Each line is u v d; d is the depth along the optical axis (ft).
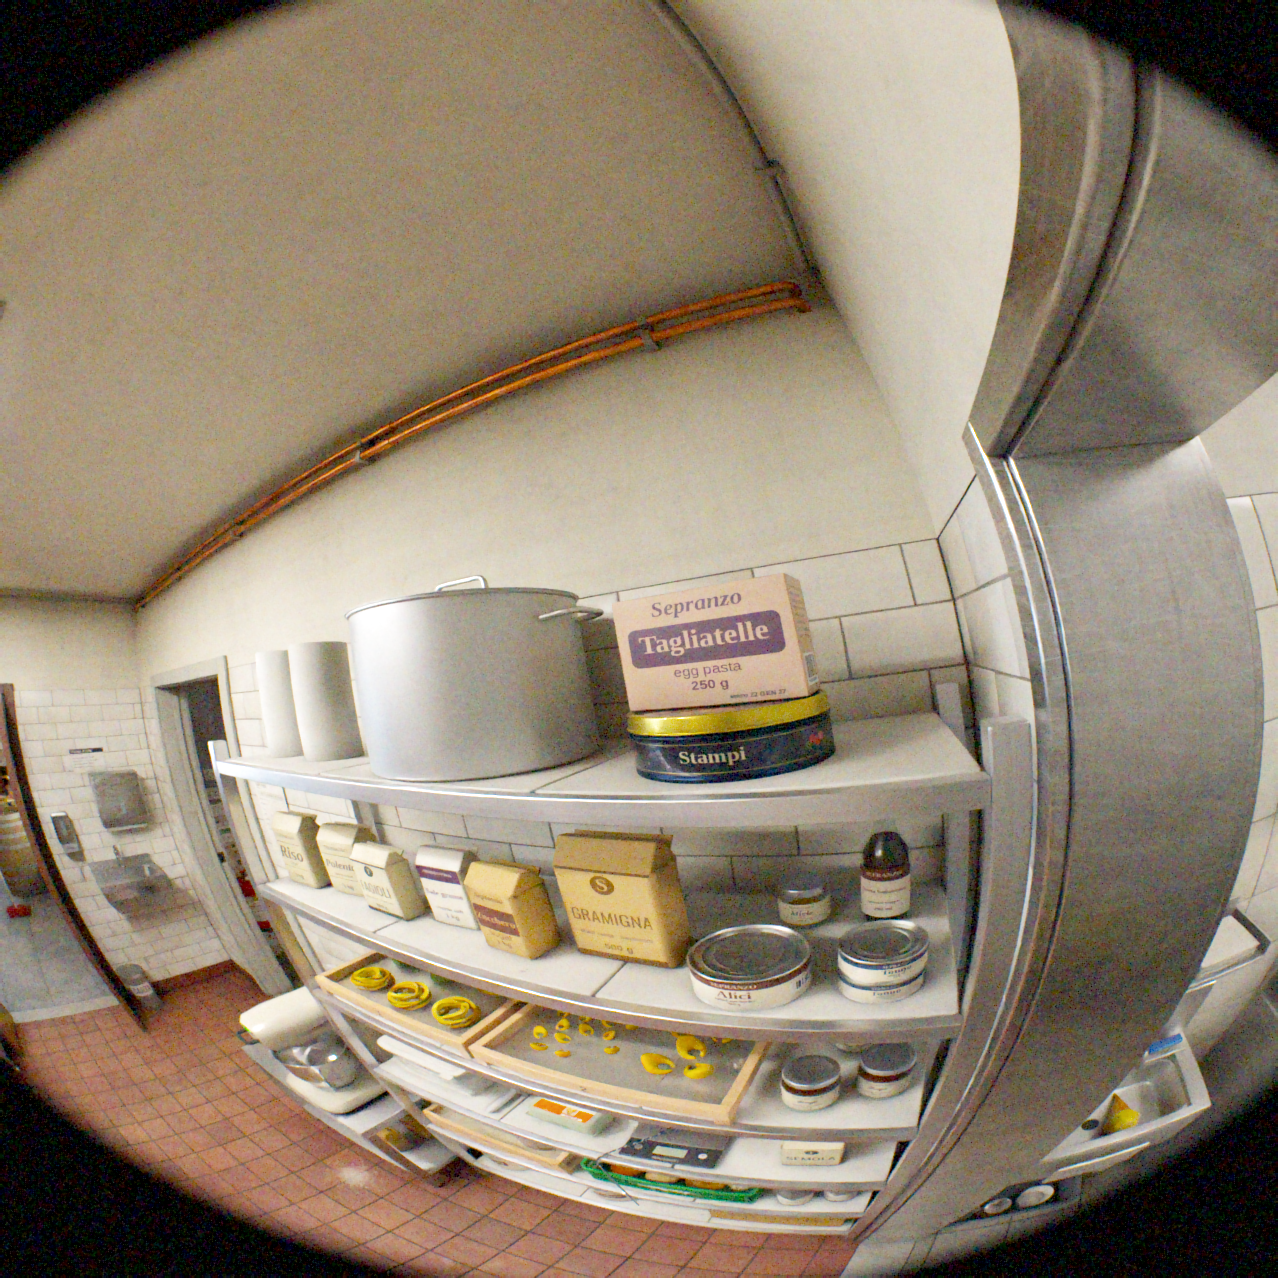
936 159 0.369
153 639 5.702
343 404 2.955
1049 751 0.808
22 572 3.610
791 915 1.673
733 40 0.393
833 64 0.279
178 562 4.945
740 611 1.484
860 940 1.230
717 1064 1.522
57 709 4.550
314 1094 1.744
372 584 3.282
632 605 1.642
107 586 5.349
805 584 2.194
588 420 2.668
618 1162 1.149
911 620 2.010
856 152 0.582
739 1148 1.230
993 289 0.538
